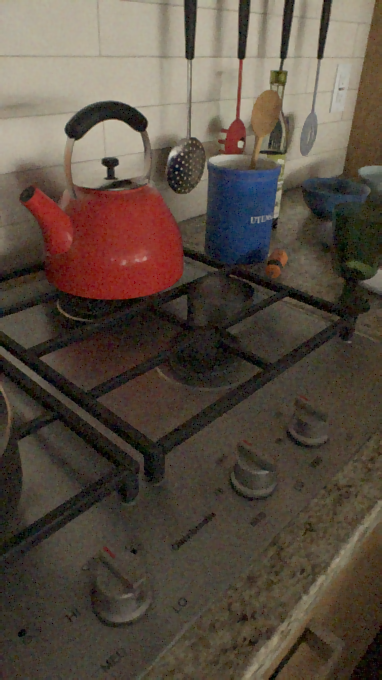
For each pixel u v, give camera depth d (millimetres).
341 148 1445
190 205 1064
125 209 615
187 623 331
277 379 574
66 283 642
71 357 597
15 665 281
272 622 338
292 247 953
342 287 806
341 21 1209
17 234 793
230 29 956
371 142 1414
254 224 834
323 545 392
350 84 1345
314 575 369
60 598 343
